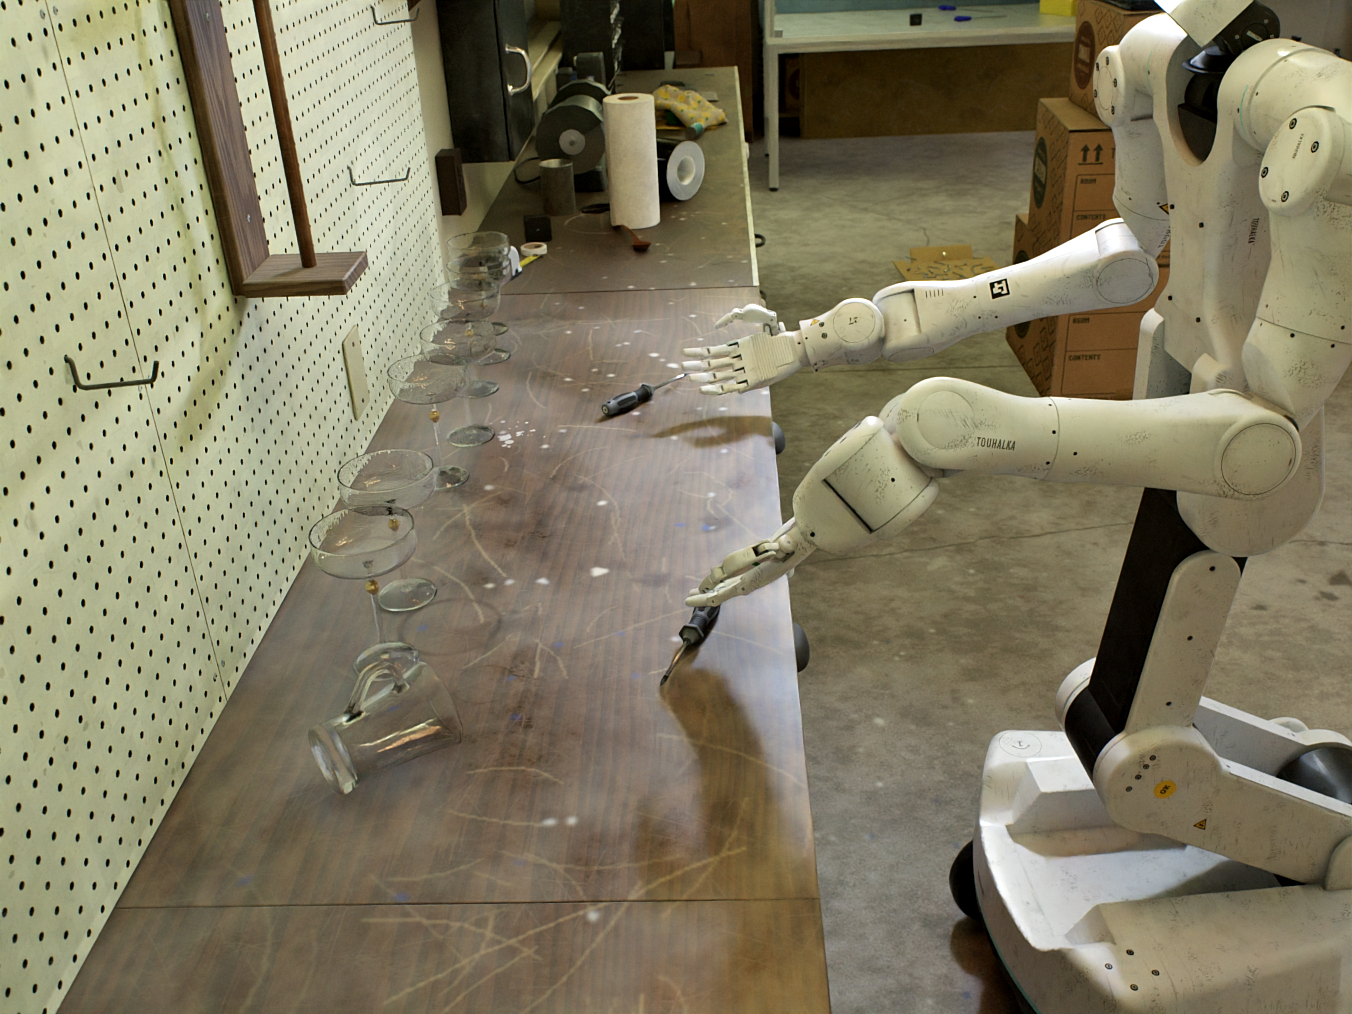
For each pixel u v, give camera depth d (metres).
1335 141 1.083
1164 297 1.490
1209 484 1.190
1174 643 1.575
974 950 2.126
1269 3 7.697
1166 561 1.538
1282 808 1.671
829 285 5.163
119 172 1.094
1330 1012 1.650
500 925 1.020
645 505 1.637
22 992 0.914
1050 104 3.943
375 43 1.922
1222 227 1.329
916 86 7.366
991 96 7.376
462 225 2.659
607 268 2.521
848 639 2.943
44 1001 0.942
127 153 1.110
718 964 0.975
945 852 2.329
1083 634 2.920
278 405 1.466
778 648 1.343
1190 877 1.848
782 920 1.012
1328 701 2.667
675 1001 0.947
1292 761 1.838
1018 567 3.189
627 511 1.625
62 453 0.988
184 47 1.218
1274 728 1.844
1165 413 1.182
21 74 0.947
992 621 2.983
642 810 1.131
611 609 1.424
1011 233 5.683
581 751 1.207
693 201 2.937
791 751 1.194
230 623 1.309
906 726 2.654
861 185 6.528
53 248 0.983
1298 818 1.682
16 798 0.913
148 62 1.155
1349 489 3.470
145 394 1.132
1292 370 1.158
